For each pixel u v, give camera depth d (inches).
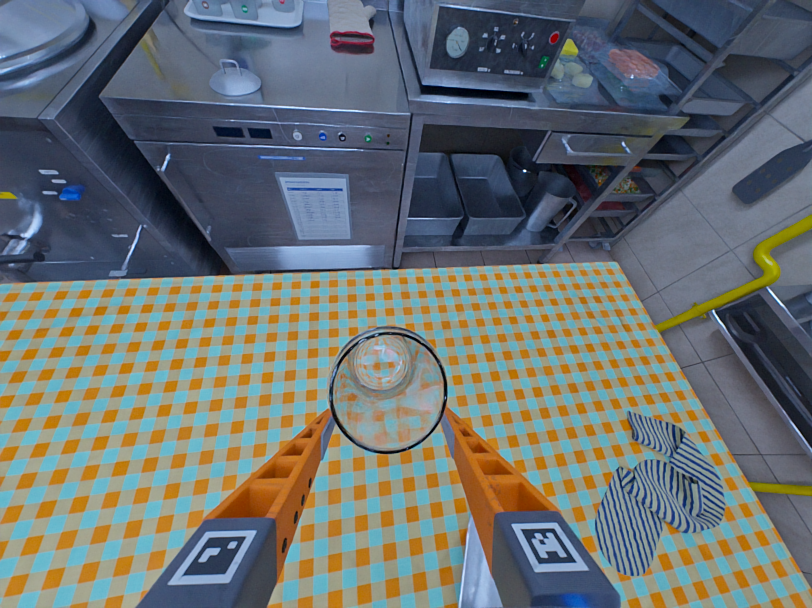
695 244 55.34
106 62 29.68
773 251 45.00
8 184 28.56
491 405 18.91
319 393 18.02
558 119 36.64
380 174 37.11
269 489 3.68
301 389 18.01
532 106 35.01
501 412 18.76
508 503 3.86
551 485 17.01
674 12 42.77
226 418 16.74
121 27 32.79
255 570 2.65
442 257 67.25
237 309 20.13
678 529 16.28
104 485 14.62
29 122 24.12
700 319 55.13
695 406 20.58
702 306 51.59
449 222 56.23
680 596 15.14
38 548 13.25
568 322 22.85
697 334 55.74
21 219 32.25
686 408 20.42
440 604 13.91
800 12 38.03
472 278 23.90
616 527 16.27
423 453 17.05
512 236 62.31
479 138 67.48
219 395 17.30
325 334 19.98
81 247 36.94
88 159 27.35
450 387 19.18
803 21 34.18
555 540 2.89
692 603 15.06
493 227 59.33
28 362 16.97
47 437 15.32
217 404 17.05
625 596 14.88
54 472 14.64
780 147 43.73
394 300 21.98
